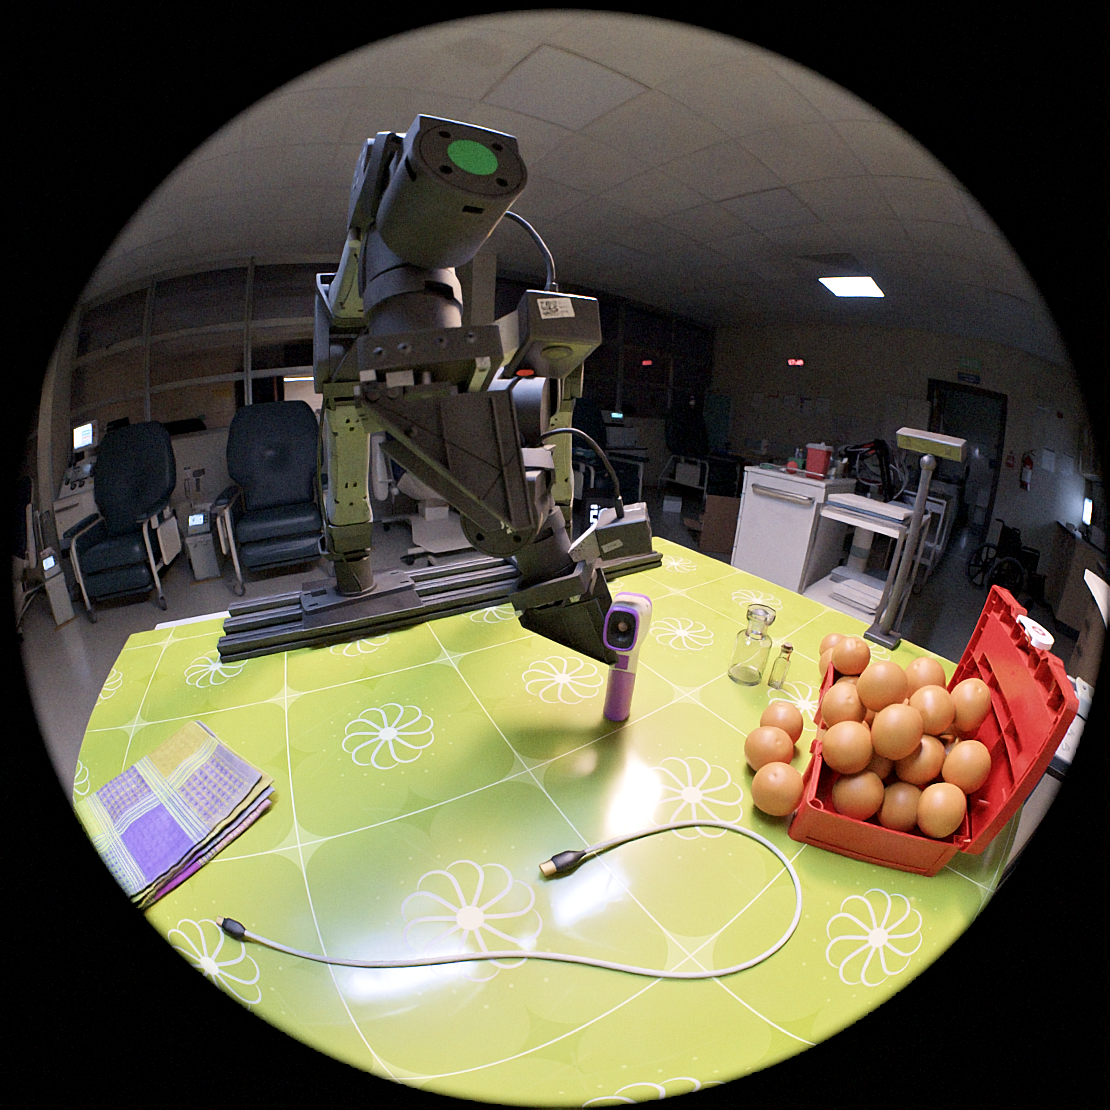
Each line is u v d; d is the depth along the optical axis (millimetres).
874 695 301
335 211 2239
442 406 191
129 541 1818
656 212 2520
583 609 391
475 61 890
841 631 635
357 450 474
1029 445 2744
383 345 172
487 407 198
